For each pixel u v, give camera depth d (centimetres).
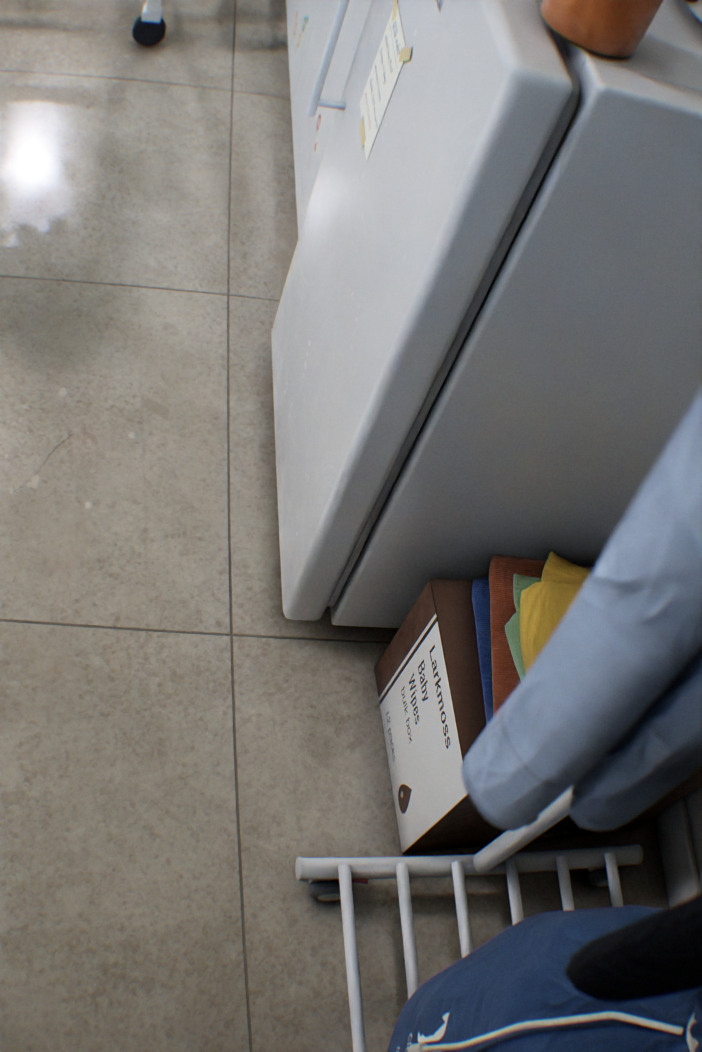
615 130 70.4
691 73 72.8
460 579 125.1
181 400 150.3
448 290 83.9
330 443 111.0
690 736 41.6
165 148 180.7
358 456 102.6
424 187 84.0
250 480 145.9
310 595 125.3
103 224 166.0
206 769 121.9
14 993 101.0
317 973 111.7
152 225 168.6
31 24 194.5
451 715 108.6
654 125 70.0
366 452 102.0
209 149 183.4
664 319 88.4
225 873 115.5
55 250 160.2
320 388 117.9
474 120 72.8
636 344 91.1
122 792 117.5
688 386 96.7
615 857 118.3
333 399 111.1
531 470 106.8
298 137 171.5
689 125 70.0
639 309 87.1
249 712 127.4
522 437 101.9
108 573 132.4
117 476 140.5
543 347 90.7
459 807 107.6
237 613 134.3
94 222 165.7
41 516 134.1
